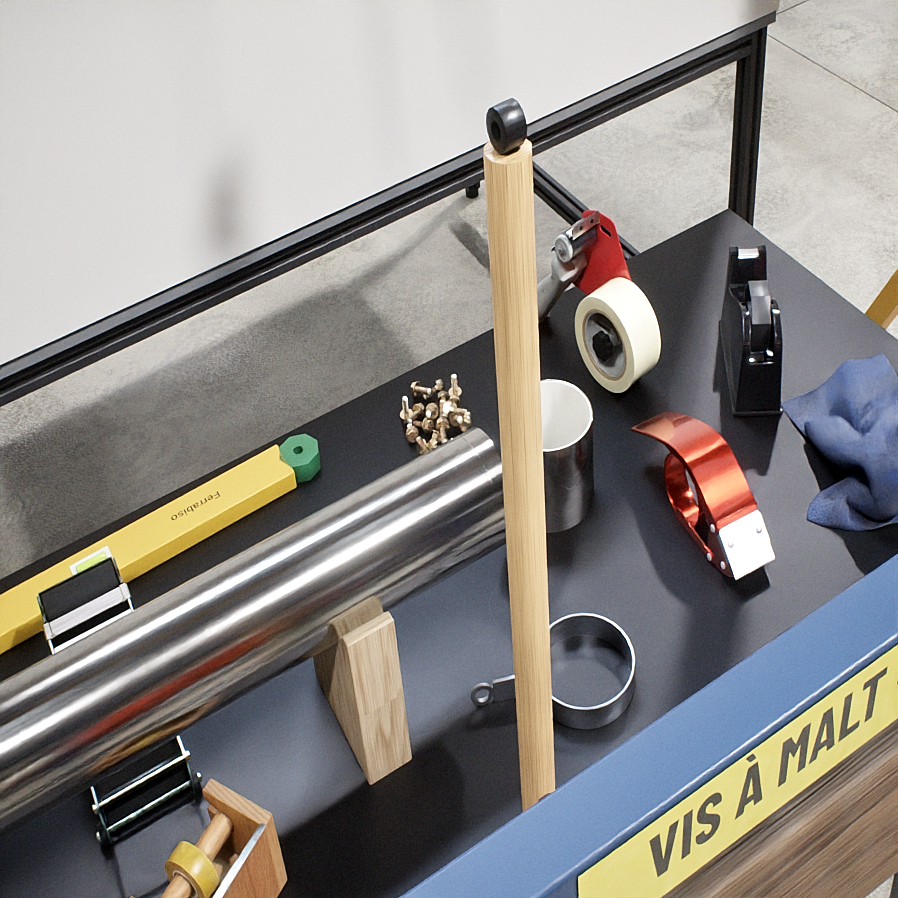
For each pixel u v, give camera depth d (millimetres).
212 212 1720
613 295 1484
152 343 3152
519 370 592
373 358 3024
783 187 3393
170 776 1191
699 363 1563
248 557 1070
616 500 1406
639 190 3449
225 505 1425
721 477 1312
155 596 1367
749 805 386
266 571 1057
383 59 1768
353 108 1775
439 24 1795
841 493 1347
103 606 1254
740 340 1454
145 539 1398
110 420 2949
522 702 722
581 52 1966
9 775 963
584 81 1995
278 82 1690
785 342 1577
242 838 1085
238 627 1035
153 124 1615
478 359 1610
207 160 1681
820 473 1406
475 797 1150
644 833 357
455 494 1116
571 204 2997
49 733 975
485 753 1183
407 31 1770
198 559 1401
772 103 3723
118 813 1167
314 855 1123
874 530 1338
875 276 3071
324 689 1244
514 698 1226
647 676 1229
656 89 2115
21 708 977
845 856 557
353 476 1475
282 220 1789
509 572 673
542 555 663
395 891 1091
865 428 1410
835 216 3271
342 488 1462
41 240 1598
